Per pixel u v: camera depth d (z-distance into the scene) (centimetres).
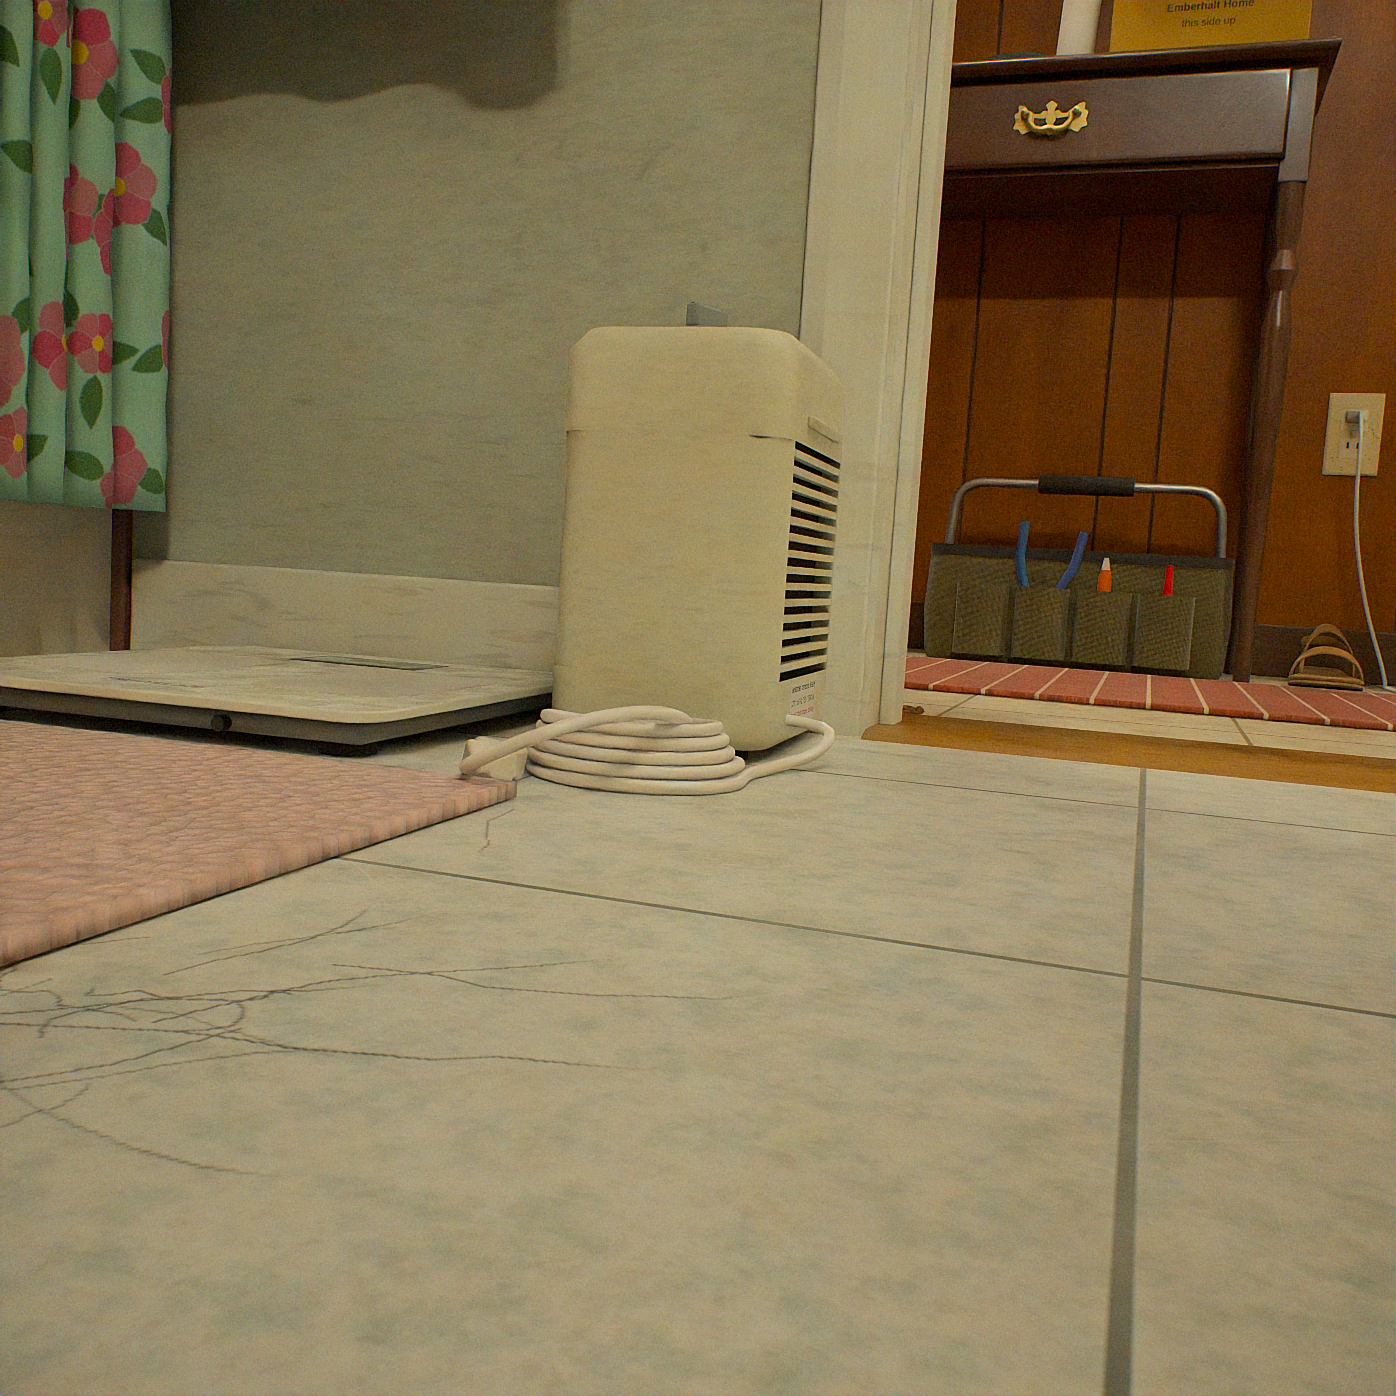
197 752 58.7
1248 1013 33.1
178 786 50.4
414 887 40.5
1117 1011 32.6
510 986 31.7
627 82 89.1
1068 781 71.9
